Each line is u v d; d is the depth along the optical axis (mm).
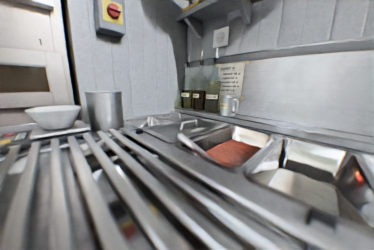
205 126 531
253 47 577
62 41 517
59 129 342
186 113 768
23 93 449
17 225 109
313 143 372
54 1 471
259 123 496
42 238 119
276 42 515
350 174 283
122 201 215
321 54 398
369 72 334
